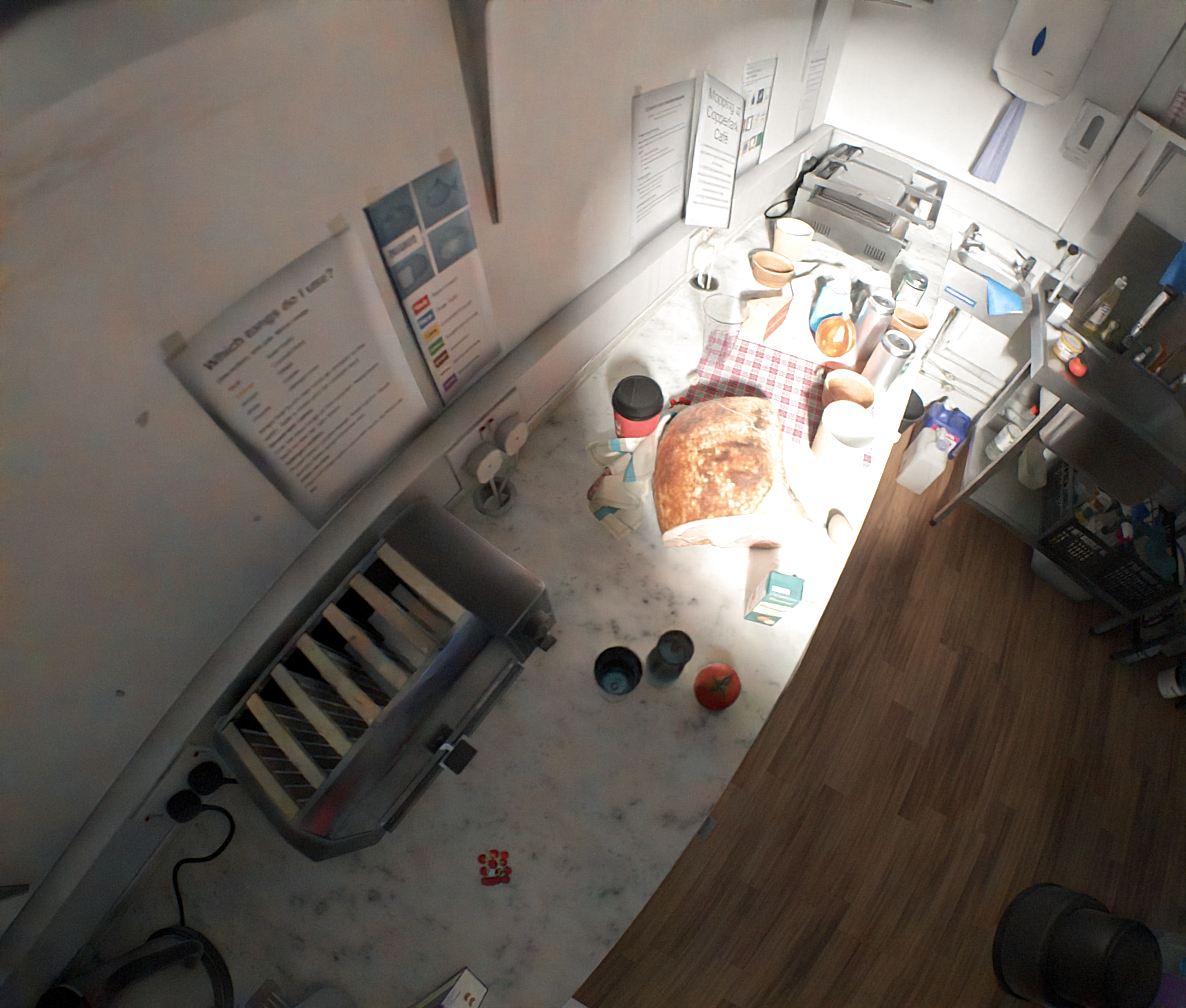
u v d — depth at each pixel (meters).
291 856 0.513
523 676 0.665
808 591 0.725
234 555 0.450
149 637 0.380
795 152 1.175
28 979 0.248
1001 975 0.873
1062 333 1.031
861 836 1.219
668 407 0.910
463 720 0.573
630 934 1.105
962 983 0.907
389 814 0.517
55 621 0.275
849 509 0.799
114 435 0.280
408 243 0.445
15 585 0.234
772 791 1.317
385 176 0.377
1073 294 1.190
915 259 1.243
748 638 0.690
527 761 0.605
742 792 1.320
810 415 0.900
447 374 0.610
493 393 0.666
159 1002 0.294
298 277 0.364
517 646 0.583
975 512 1.808
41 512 0.241
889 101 1.179
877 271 1.187
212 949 0.413
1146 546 1.150
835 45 1.062
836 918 1.090
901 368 0.822
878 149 1.303
